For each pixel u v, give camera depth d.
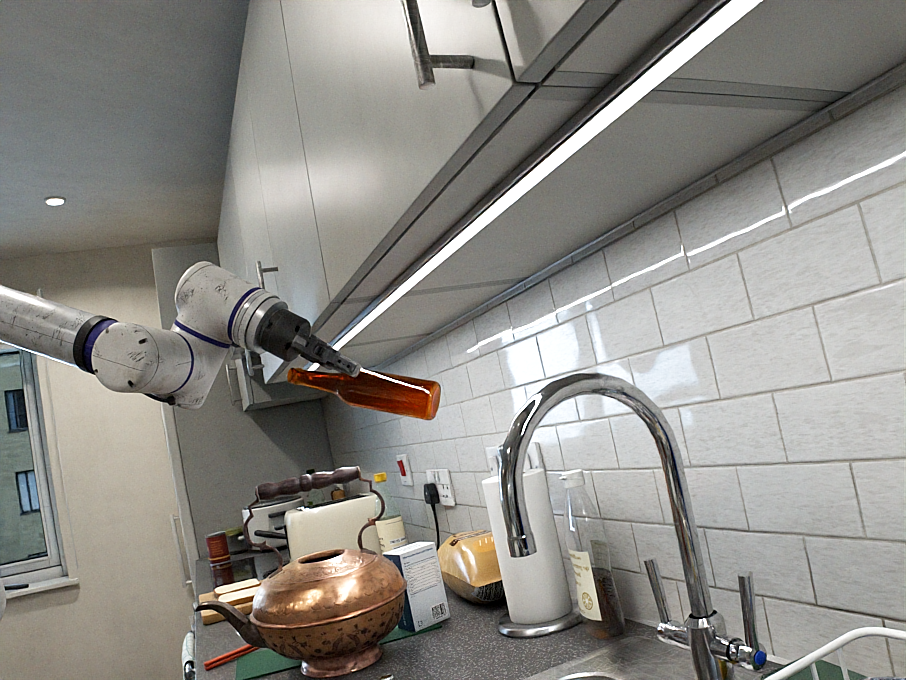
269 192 1.330
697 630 0.652
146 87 1.891
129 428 3.009
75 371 2.963
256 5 1.224
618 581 0.960
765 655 0.603
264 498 1.003
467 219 0.668
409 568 1.104
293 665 1.018
